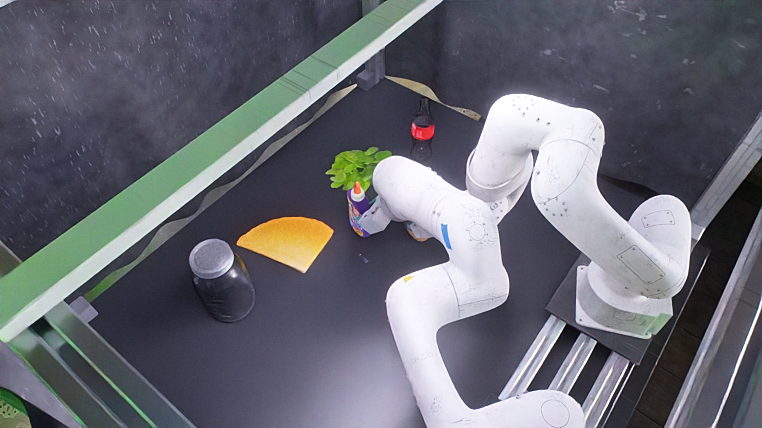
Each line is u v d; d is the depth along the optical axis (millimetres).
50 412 453
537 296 1066
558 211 701
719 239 1993
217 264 917
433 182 817
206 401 950
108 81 902
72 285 366
